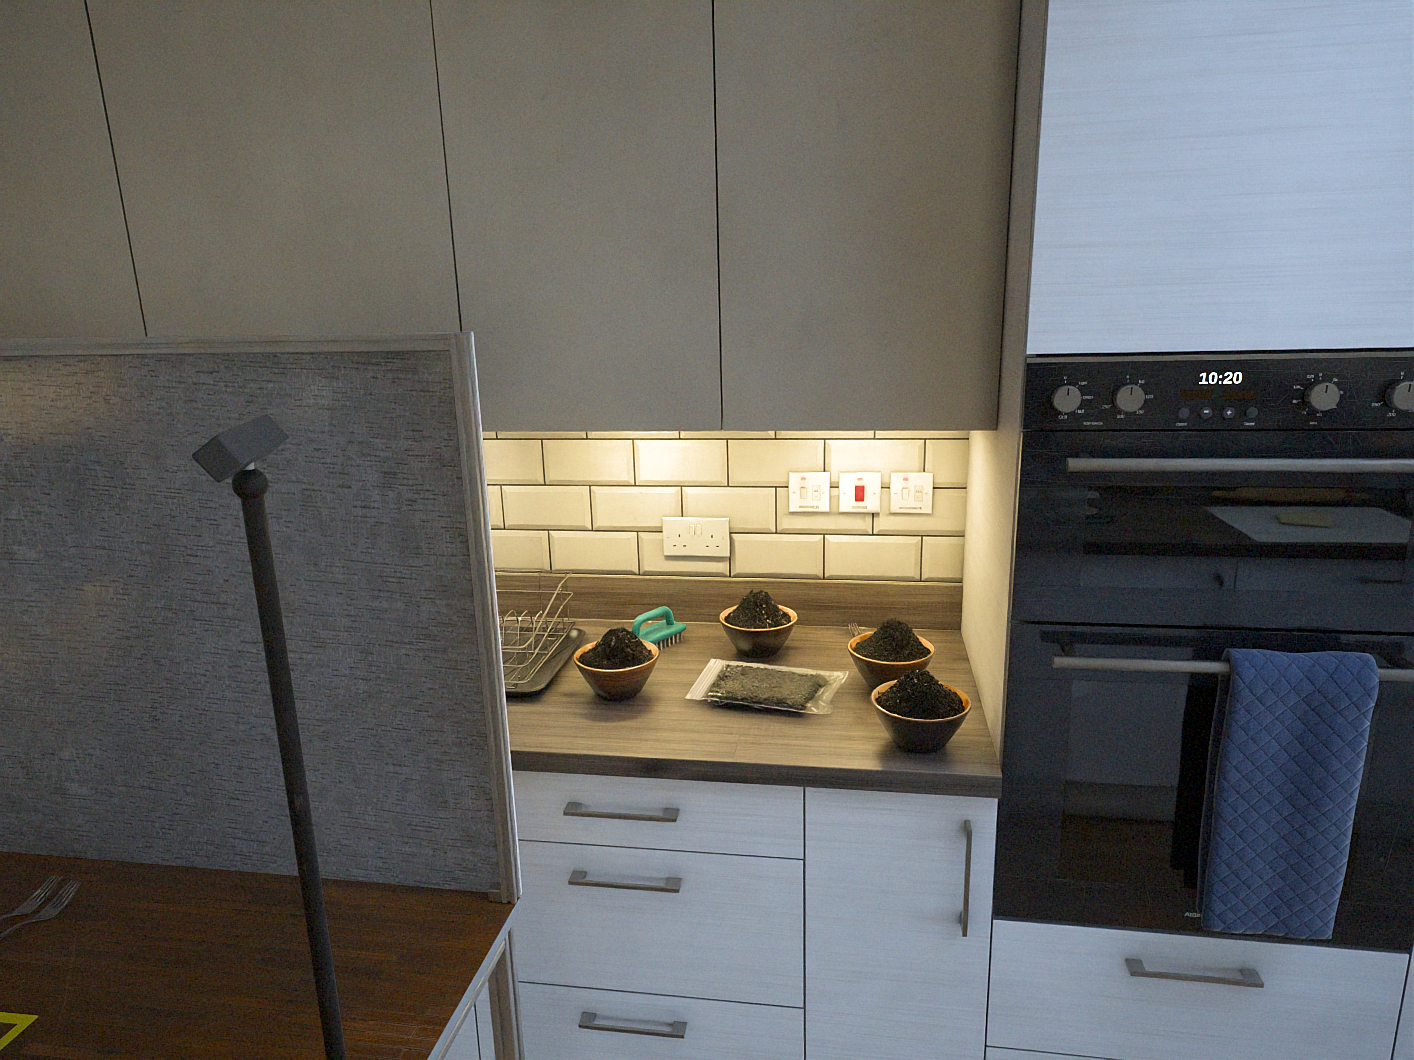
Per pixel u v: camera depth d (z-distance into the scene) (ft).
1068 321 4.179
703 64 4.786
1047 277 4.146
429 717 4.140
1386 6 3.710
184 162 5.342
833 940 5.184
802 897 5.145
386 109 5.091
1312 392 4.034
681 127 4.880
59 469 4.139
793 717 5.391
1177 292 4.082
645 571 6.894
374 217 5.253
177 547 4.138
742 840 5.112
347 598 4.057
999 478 4.934
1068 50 3.912
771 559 6.715
